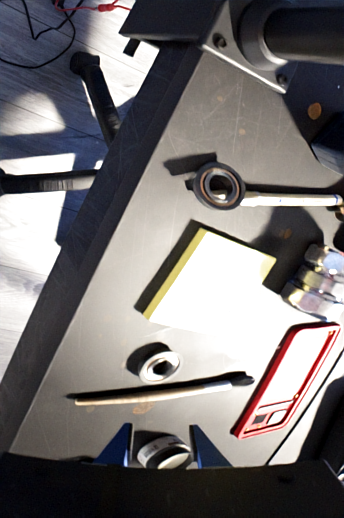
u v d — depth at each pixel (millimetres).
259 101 314
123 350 262
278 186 330
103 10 565
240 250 303
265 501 96
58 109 978
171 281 275
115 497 91
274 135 324
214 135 294
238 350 322
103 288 253
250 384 319
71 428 237
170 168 276
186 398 295
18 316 922
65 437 234
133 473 113
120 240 259
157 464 252
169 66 311
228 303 301
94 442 247
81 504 87
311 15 256
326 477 110
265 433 358
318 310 305
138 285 267
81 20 997
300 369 371
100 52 1028
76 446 239
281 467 120
